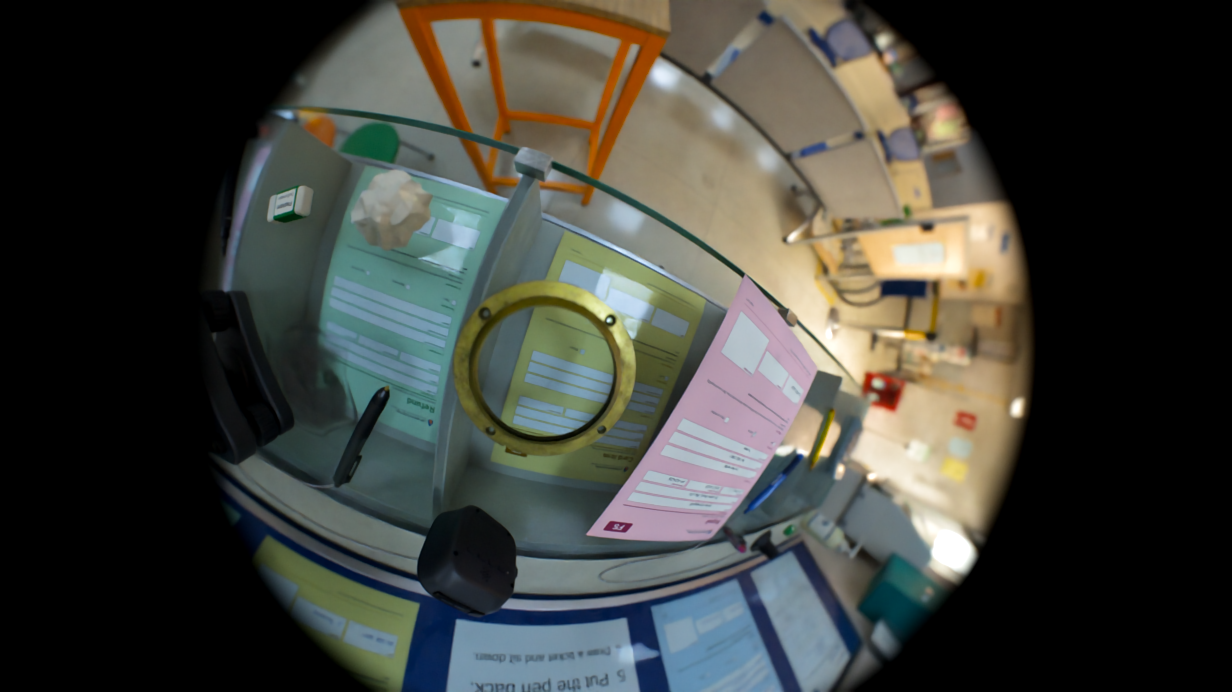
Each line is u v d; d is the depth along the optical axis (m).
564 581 0.188
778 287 1.330
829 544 0.290
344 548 0.106
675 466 0.191
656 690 0.099
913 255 0.624
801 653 0.125
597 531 0.181
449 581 0.078
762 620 0.194
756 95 0.515
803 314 1.469
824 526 0.326
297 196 0.059
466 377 0.127
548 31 0.627
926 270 0.616
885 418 1.888
